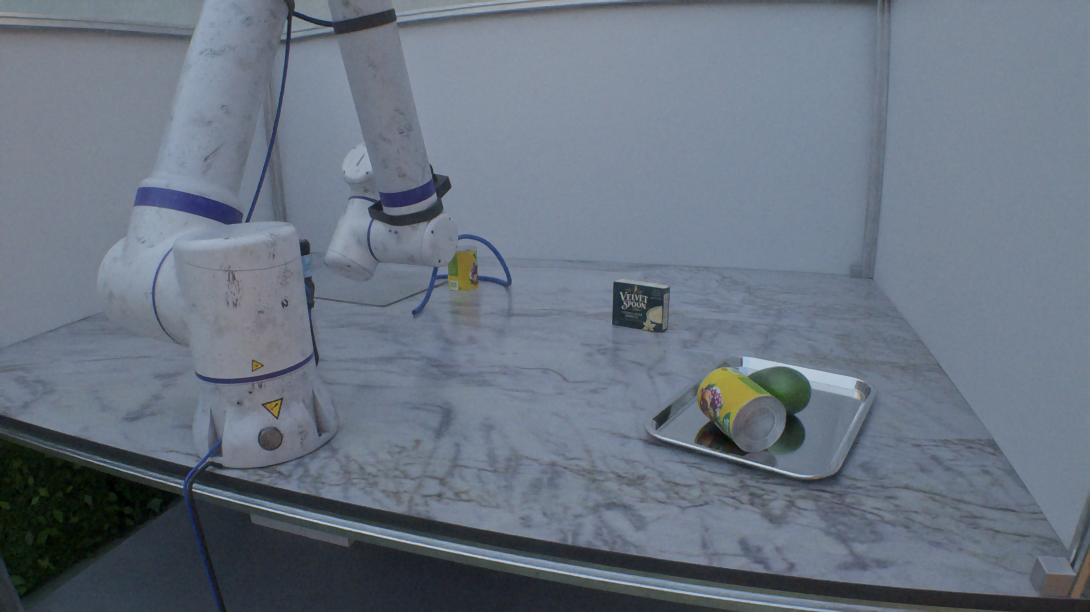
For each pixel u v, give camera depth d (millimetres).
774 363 1008
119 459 836
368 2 900
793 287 1526
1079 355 544
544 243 1896
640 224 1787
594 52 1680
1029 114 665
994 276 786
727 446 784
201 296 715
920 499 641
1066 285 579
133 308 800
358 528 718
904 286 1273
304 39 1938
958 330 925
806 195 1618
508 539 634
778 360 1061
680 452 777
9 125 1216
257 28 866
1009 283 734
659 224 1770
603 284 1599
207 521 1702
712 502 669
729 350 1116
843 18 1451
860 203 1577
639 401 925
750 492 683
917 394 901
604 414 888
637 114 1696
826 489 677
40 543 1698
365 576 1489
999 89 756
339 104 1970
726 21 1547
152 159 1628
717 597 589
